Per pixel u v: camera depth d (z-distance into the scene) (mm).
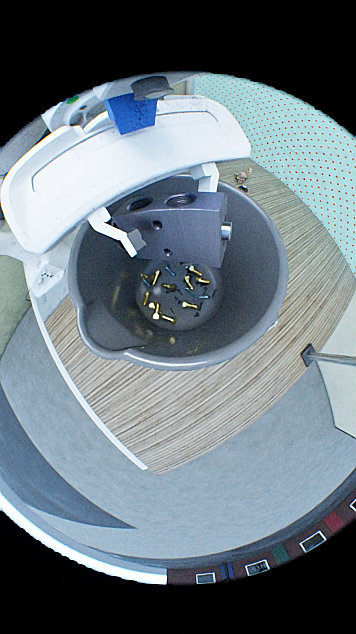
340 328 805
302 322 432
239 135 53
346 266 450
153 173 67
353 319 645
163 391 417
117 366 418
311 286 439
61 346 418
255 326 188
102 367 417
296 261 442
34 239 56
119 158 51
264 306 203
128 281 368
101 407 411
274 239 196
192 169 86
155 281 412
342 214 313
